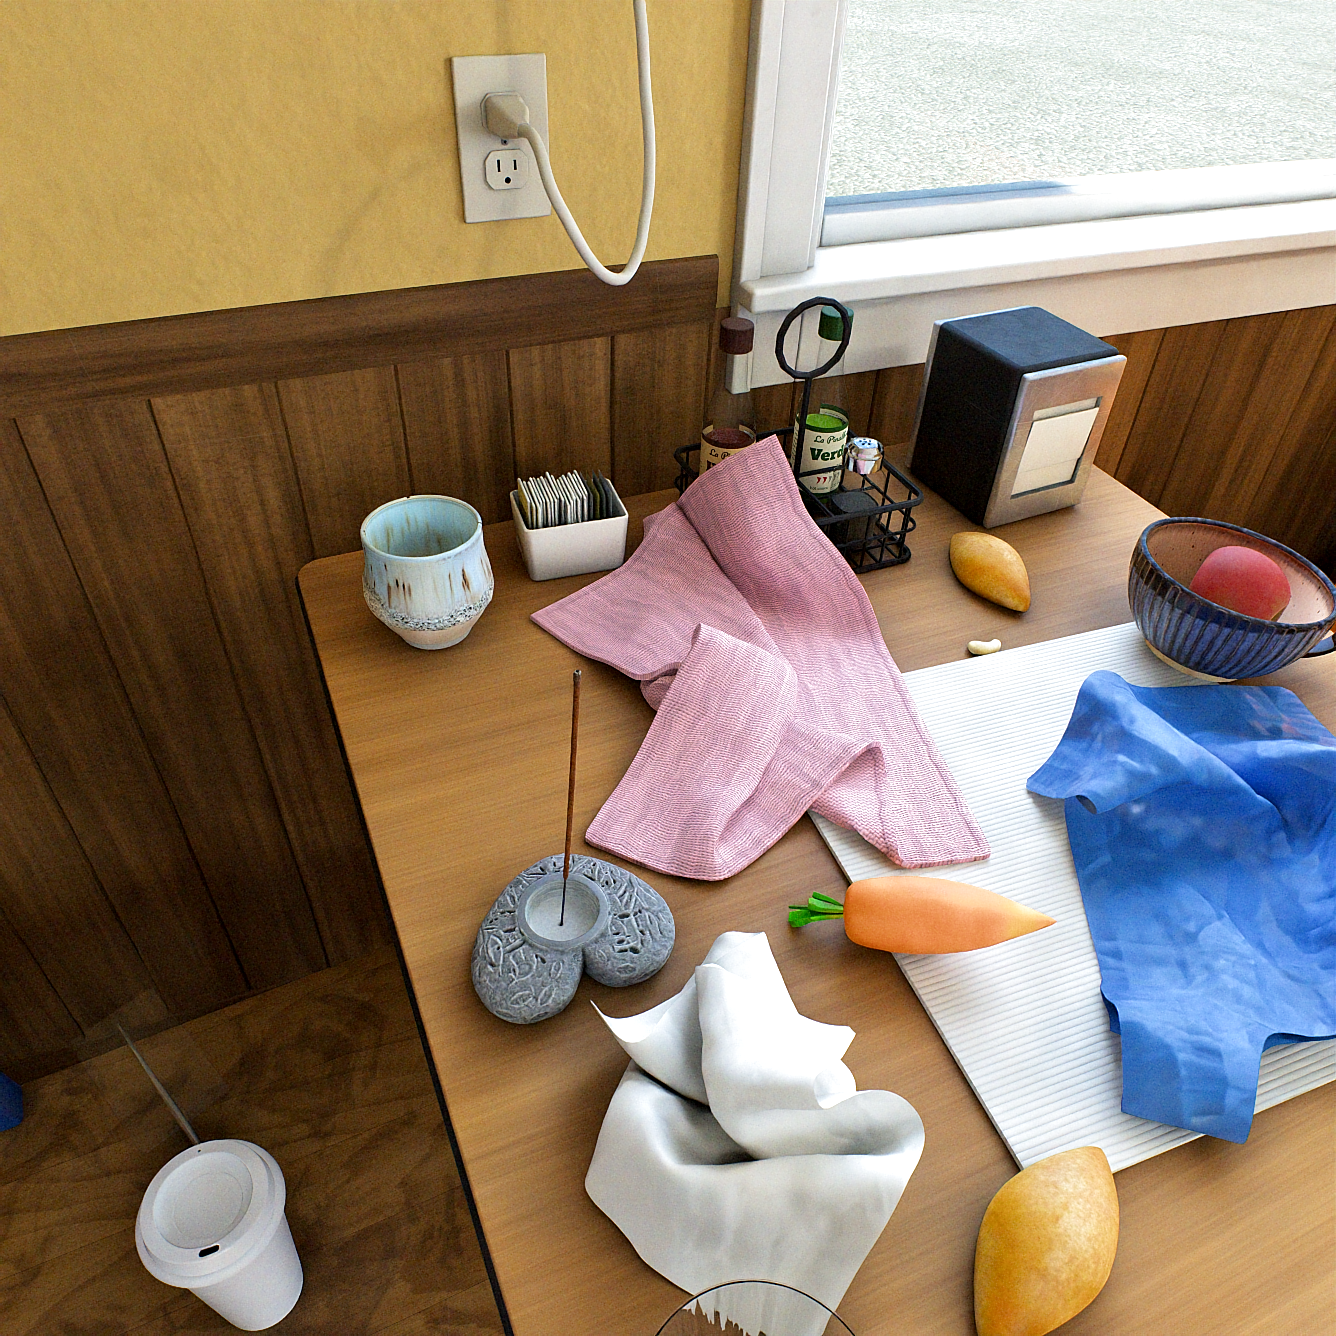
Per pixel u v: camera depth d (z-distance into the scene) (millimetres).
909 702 723
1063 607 830
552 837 631
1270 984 548
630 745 694
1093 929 584
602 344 898
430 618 718
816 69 808
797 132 835
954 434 909
